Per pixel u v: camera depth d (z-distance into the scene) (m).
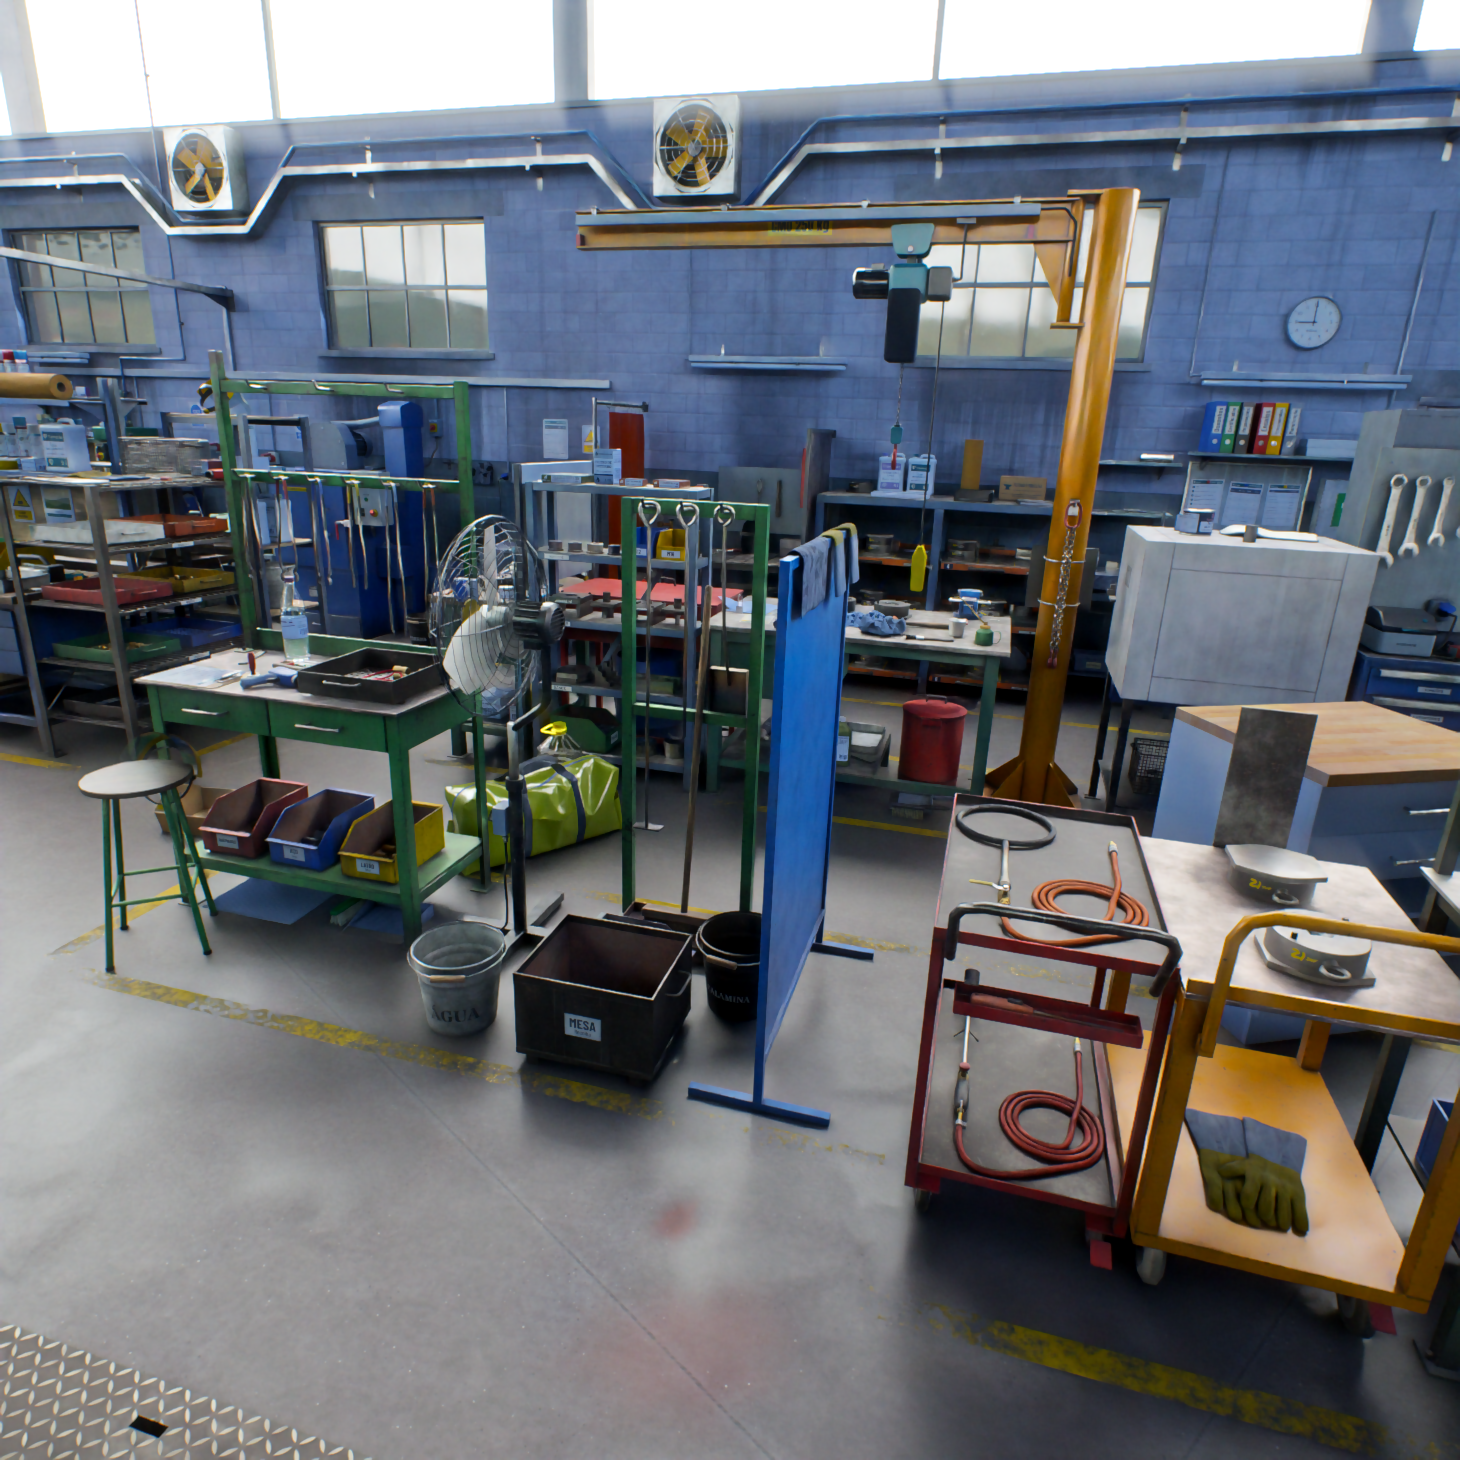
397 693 2.993
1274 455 5.982
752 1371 1.833
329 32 7.316
